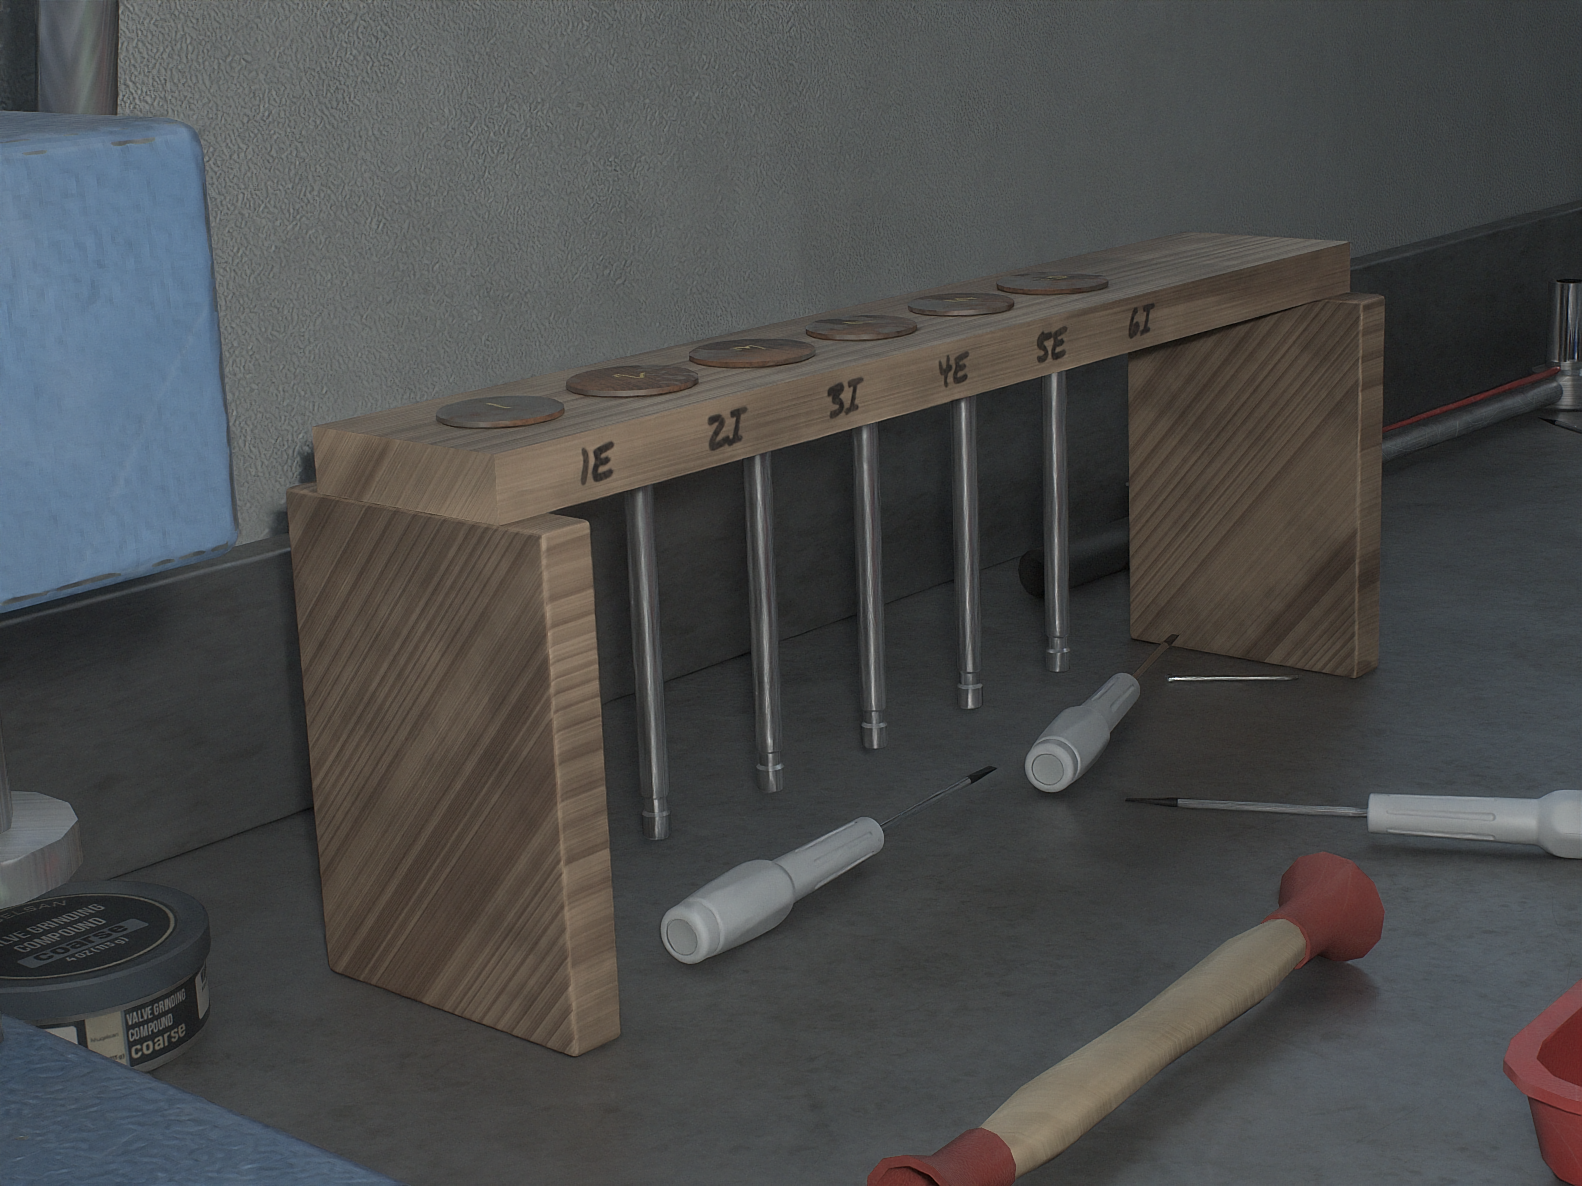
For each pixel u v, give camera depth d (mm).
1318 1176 611
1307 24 1348
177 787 843
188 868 837
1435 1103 644
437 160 925
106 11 449
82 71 450
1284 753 902
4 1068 577
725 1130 646
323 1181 520
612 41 980
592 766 677
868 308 856
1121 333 857
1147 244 975
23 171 387
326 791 733
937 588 1129
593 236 987
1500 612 1058
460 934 707
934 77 1126
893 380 772
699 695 993
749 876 758
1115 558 1127
